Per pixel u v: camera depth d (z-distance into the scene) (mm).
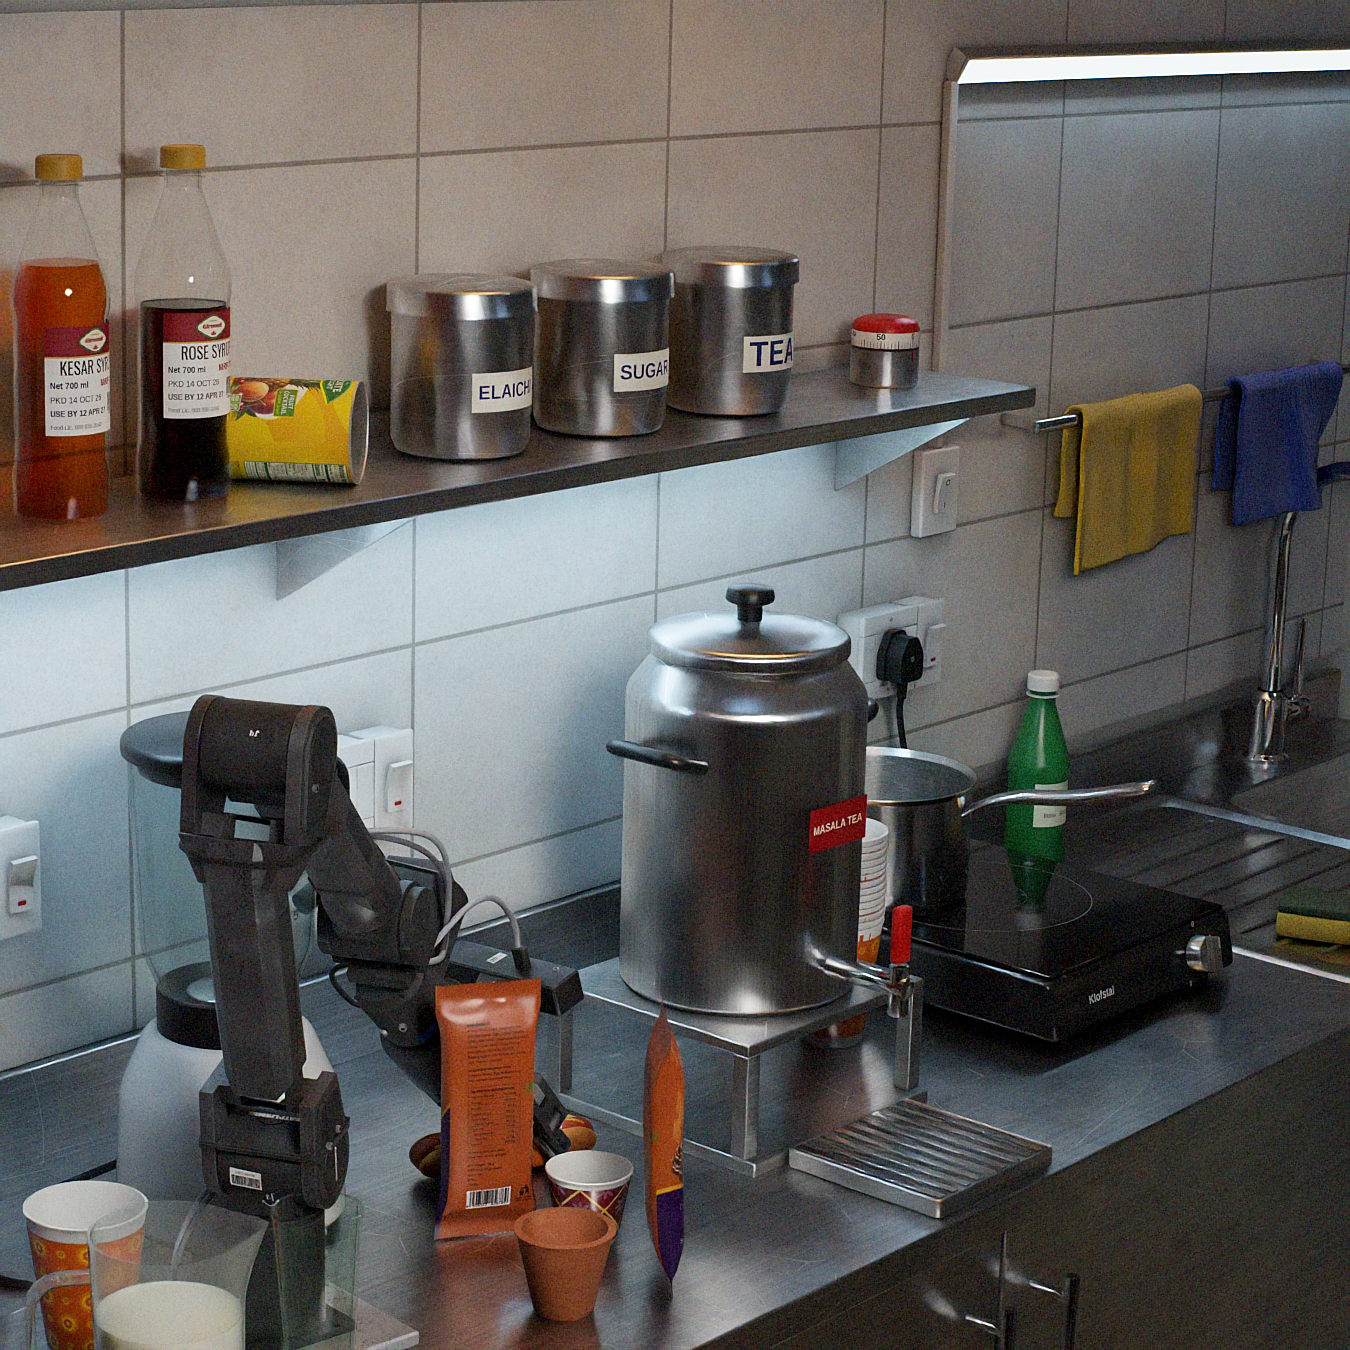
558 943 2808
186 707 2445
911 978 2431
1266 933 3040
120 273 2320
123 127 2297
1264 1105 2710
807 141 2884
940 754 3214
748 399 2667
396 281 2447
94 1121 2435
